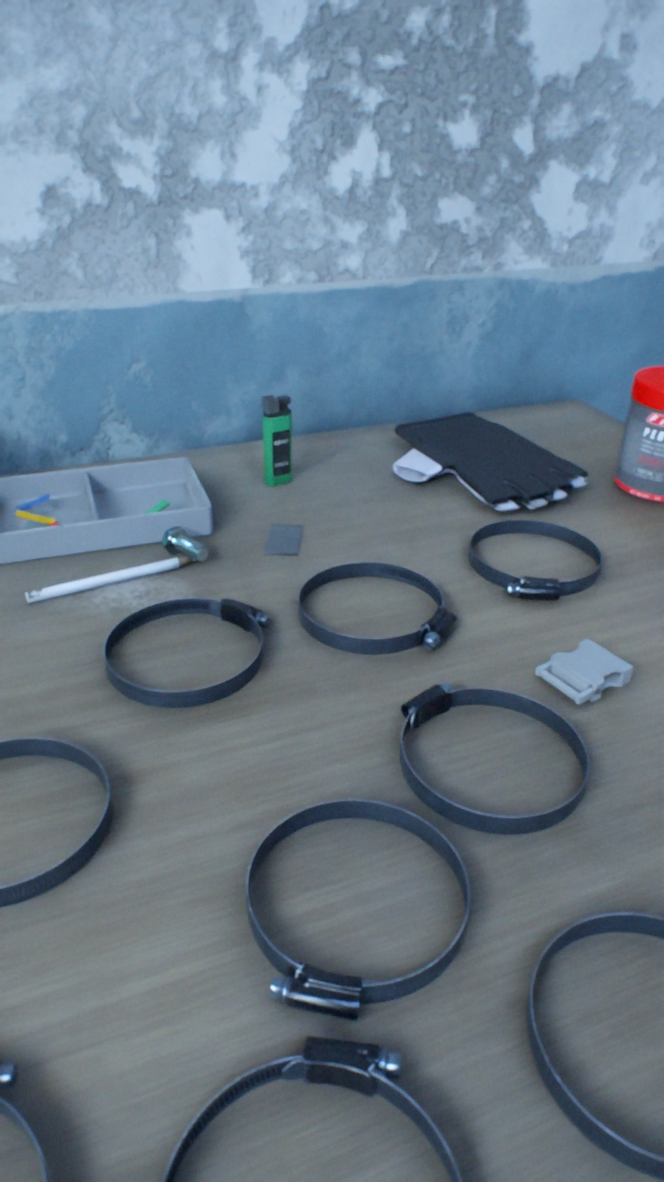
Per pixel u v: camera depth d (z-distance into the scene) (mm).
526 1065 299
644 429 678
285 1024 310
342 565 578
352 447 791
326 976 312
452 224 778
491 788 415
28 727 447
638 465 693
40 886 353
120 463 749
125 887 361
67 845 380
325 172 711
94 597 558
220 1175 267
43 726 448
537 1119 283
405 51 686
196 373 757
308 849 380
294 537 633
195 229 694
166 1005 316
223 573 588
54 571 586
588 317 888
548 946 326
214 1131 278
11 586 568
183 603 537
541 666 487
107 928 343
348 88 684
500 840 387
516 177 778
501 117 744
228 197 691
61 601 553
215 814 397
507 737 447
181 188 675
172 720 454
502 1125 282
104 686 478
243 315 746
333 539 634
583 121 775
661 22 756
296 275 746
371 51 677
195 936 341
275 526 648
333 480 726
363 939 341
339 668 497
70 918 347
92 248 672
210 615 542
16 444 727
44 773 418
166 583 575
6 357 689
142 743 438
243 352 763
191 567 594
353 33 665
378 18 666
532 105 749
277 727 451
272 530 642
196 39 627
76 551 605
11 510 659
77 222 658
